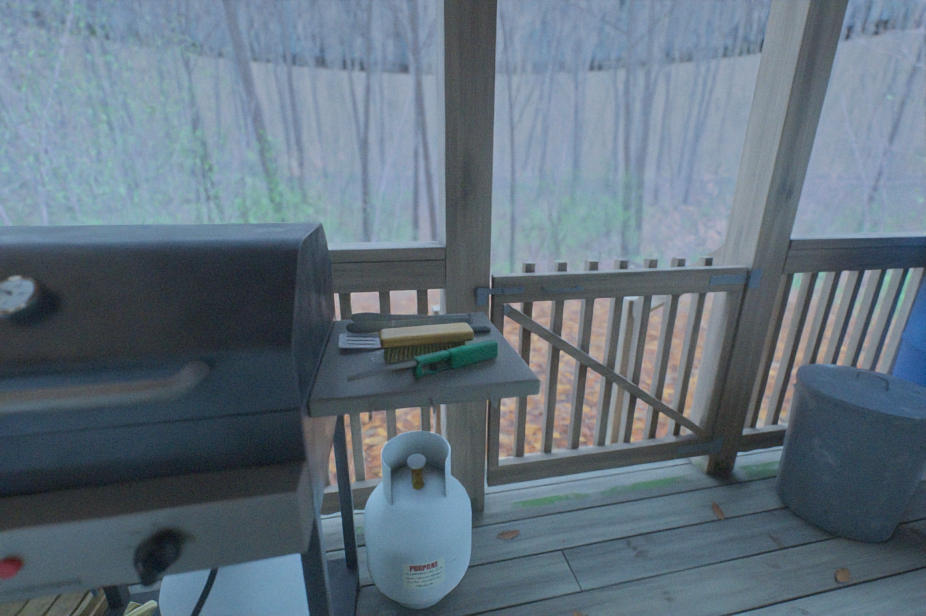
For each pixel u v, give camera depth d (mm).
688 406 3298
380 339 676
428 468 1167
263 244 572
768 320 1470
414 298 7516
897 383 1349
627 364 2222
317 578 621
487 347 689
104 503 468
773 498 1522
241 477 511
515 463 1427
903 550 1303
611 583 1189
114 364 460
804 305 1536
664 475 1643
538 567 1238
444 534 1015
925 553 1293
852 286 1568
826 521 1369
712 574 1218
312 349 629
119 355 461
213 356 480
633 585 1183
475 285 1195
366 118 12165
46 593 458
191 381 442
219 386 491
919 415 1172
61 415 463
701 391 1640
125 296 498
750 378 1536
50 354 450
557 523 1402
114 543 457
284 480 506
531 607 1118
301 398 532
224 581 739
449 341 703
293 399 516
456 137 1062
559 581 1194
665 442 1551
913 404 1219
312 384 613
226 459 523
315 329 665
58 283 494
